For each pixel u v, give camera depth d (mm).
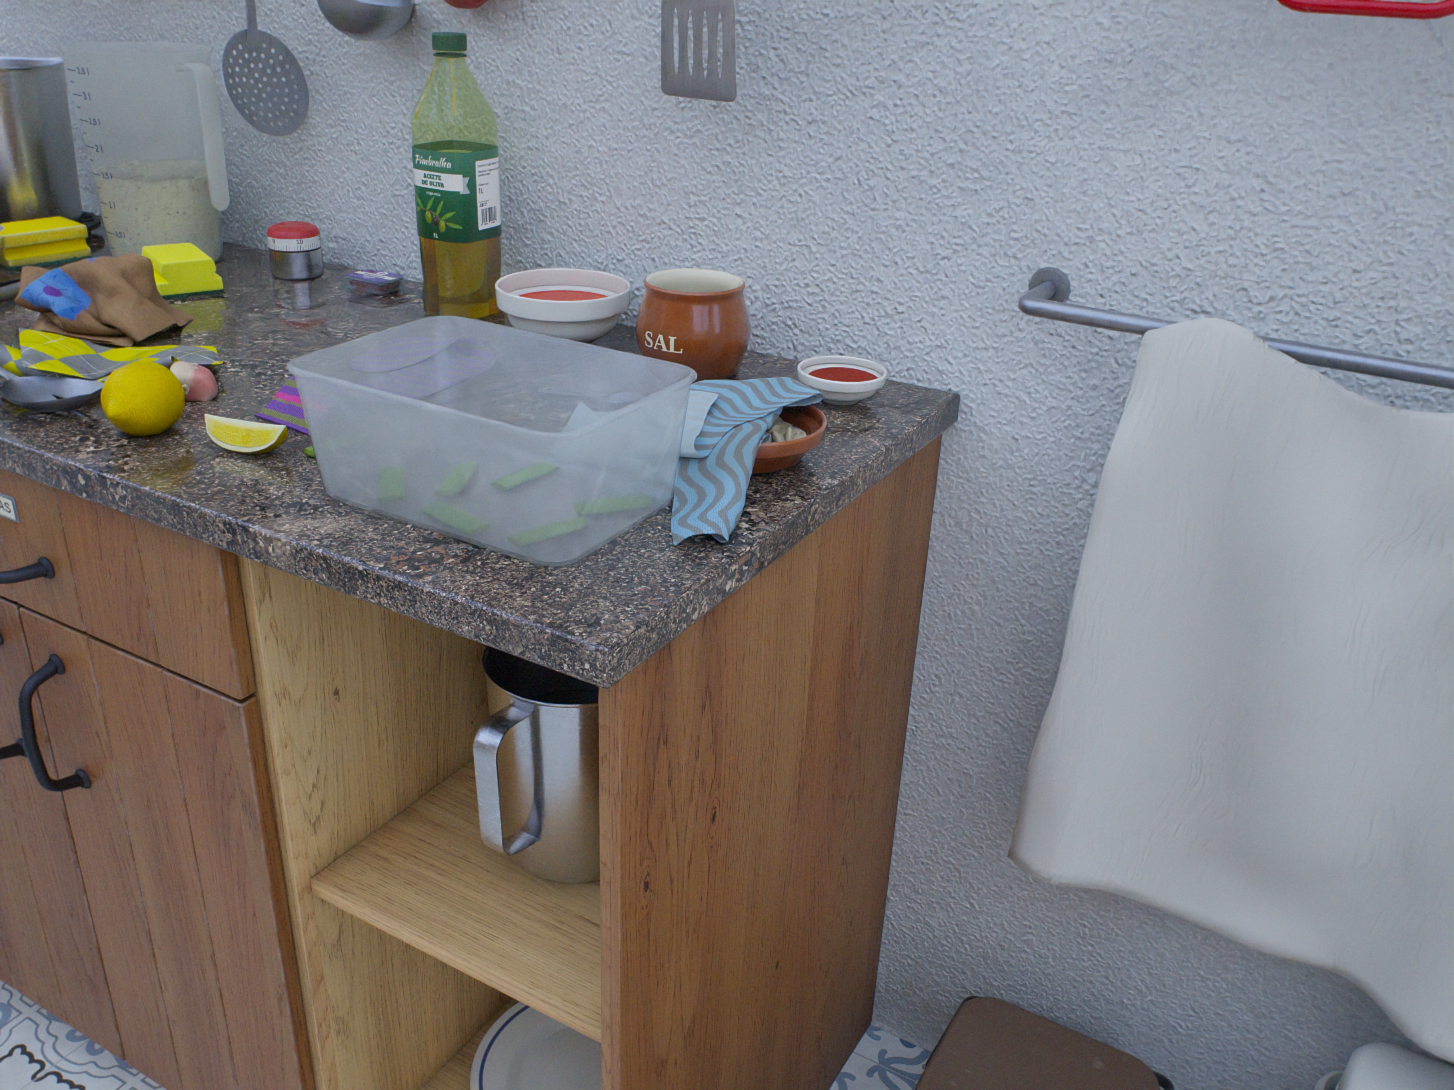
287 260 1513
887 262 1226
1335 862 1126
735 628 953
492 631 813
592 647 773
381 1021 1286
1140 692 1171
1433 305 1003
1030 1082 1290
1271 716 1071
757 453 995
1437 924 1047
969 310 1202
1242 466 1031
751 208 1280
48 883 1341
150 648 1064
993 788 1388
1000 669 1328
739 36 1219
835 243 1247
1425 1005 1057
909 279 1221
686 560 881
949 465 1272
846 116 1194
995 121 1125
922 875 1484
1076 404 1182
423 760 1236
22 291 1291
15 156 1580
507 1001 1496
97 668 1122
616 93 1311
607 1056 976
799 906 1249
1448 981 1036
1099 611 1140
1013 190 1139
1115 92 1066
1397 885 1095
